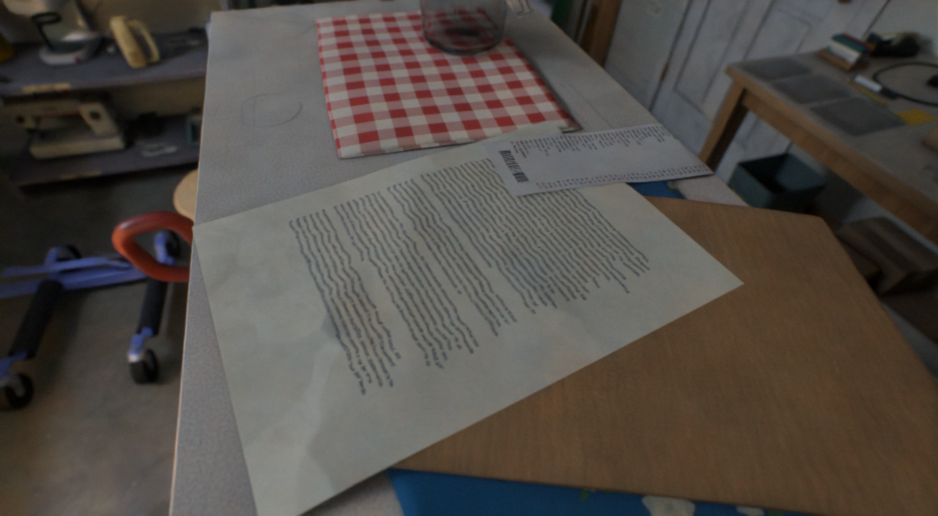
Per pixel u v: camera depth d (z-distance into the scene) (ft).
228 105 1.388
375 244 1.009
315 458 0.713
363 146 1.254
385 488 0.699
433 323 0.875
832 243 1.070
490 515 0.674
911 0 5.310
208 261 0.980
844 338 0.884
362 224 1.054
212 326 0.877
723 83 7.855
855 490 0.703
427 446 0.722
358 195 1.126
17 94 7.627
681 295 0.939
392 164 1.222
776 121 4.783
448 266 0.969
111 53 7.001
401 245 1.004
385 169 1.194
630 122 1.396
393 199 1.108
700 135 8.576
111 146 7.616
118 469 4.855
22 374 5.245
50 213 7.314
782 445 0.742
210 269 0.966
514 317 0.891
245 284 0.943
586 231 1.051
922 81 4.811
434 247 1.003
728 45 7.648
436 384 0.793
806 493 0.696
